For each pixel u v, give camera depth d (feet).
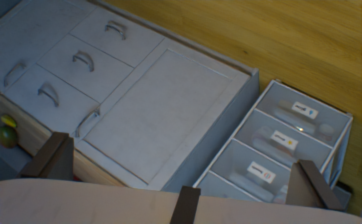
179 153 5.985
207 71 6.859
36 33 8.037
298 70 6.269
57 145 0.498
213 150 6.547
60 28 8.018
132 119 6.487
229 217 0.307
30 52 7.734
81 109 6.706
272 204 0.334
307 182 0.491
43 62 7.479
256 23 6.230
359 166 6.672
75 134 6.428
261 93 7.141
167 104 6.568
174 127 6.295
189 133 6.196
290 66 6.325
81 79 7.096
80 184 0.329
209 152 6.459
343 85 5.879
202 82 6.736
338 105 6.173
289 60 6.263
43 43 7.830
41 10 8.452
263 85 6.984
